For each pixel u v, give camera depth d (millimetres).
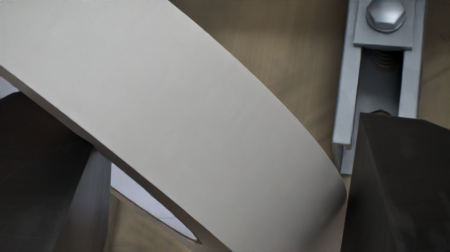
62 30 126
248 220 139
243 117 133
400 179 134
